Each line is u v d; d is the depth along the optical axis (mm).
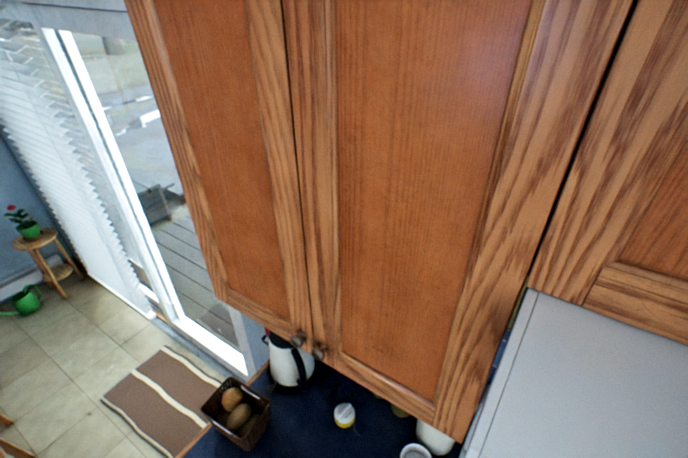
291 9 410
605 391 357
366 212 512
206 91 579
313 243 600
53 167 2015
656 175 299
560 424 358
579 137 331
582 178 327
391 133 427
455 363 548
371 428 1118
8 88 1832
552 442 355
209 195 732
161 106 655
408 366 636
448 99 370
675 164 294
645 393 347
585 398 360
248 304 860
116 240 2097
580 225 348
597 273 362
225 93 556
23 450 1861
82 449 1946
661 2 249
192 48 548
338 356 740
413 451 1043
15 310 2768
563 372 374
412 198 456
